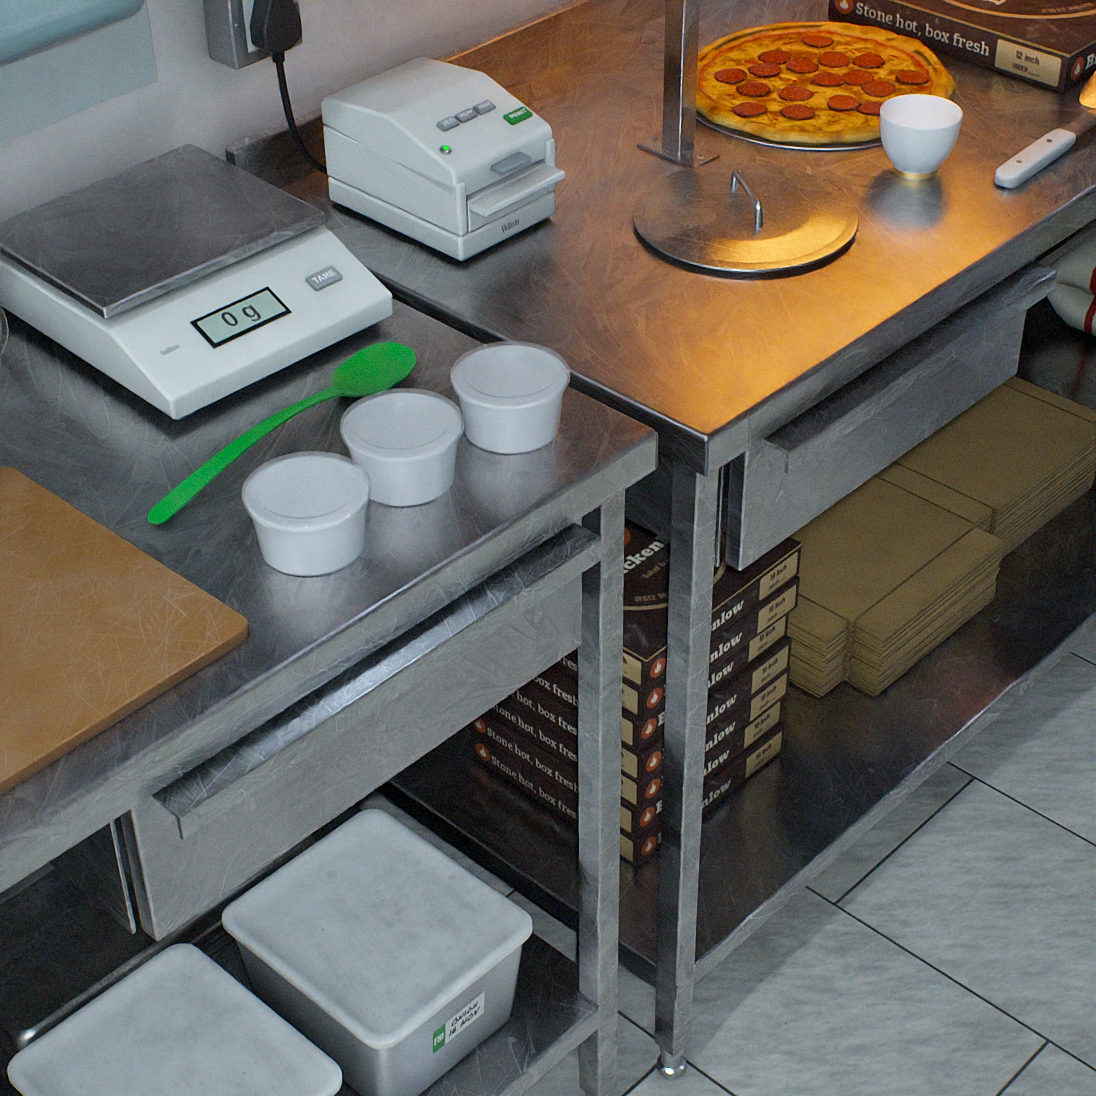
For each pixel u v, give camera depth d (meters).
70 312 1.685
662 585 2.147
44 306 1.716
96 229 1.750
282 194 1.798
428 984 1.904
